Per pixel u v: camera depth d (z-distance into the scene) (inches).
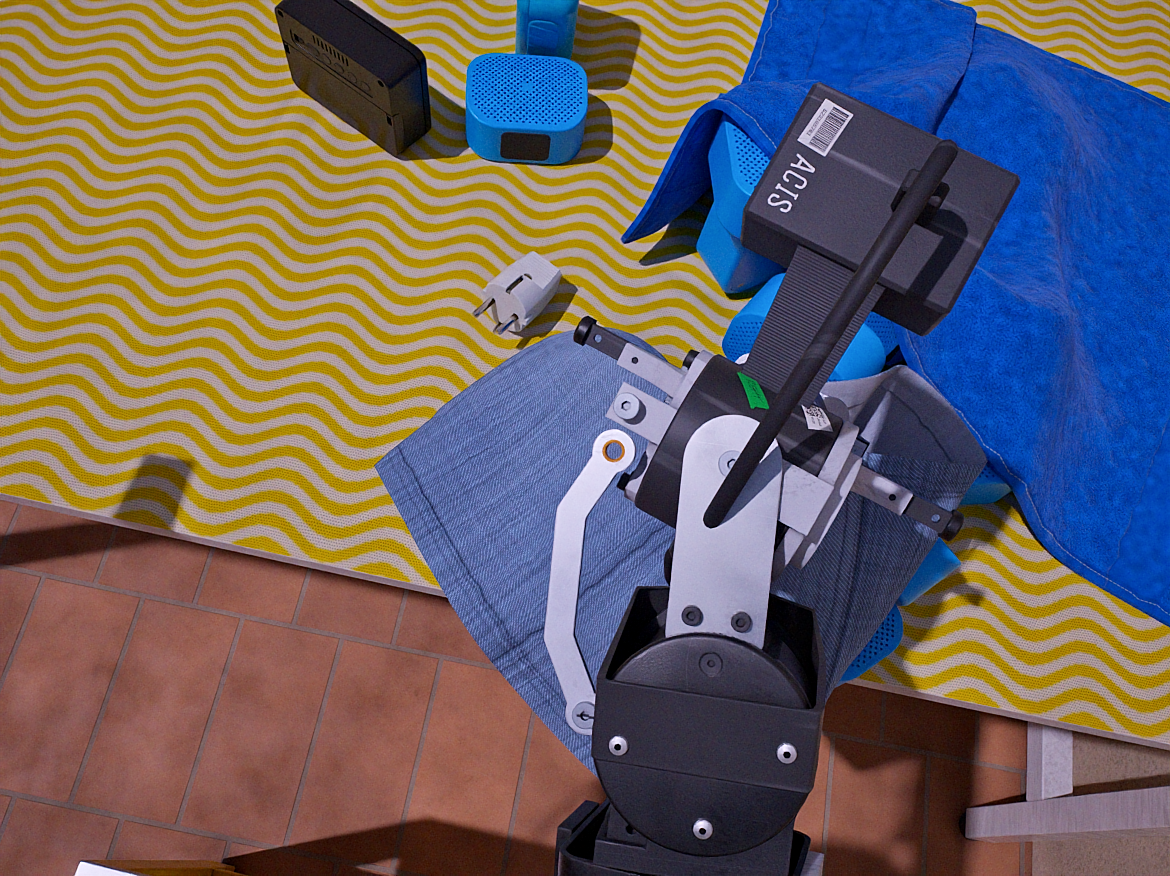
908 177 10.50
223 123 27.42
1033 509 24.20
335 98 27.06
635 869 11.29
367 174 27.28
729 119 23.08
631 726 11.06
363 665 53.67
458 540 23.47
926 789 54.36
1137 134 30.81
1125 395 27.01
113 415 23.84
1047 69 31.25
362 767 51.67
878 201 11.21
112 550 54.56
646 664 11.13
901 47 30.70
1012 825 48.32
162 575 54.34
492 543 23.49
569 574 11.89
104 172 26.41
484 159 27.90
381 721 52.66
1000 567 24.82
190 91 27.72
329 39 24.98
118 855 48.82
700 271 27.24
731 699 10.76
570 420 24.18
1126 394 27.02
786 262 12.25
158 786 50.24
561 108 26.83
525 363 25.36
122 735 50.98
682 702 10.88
